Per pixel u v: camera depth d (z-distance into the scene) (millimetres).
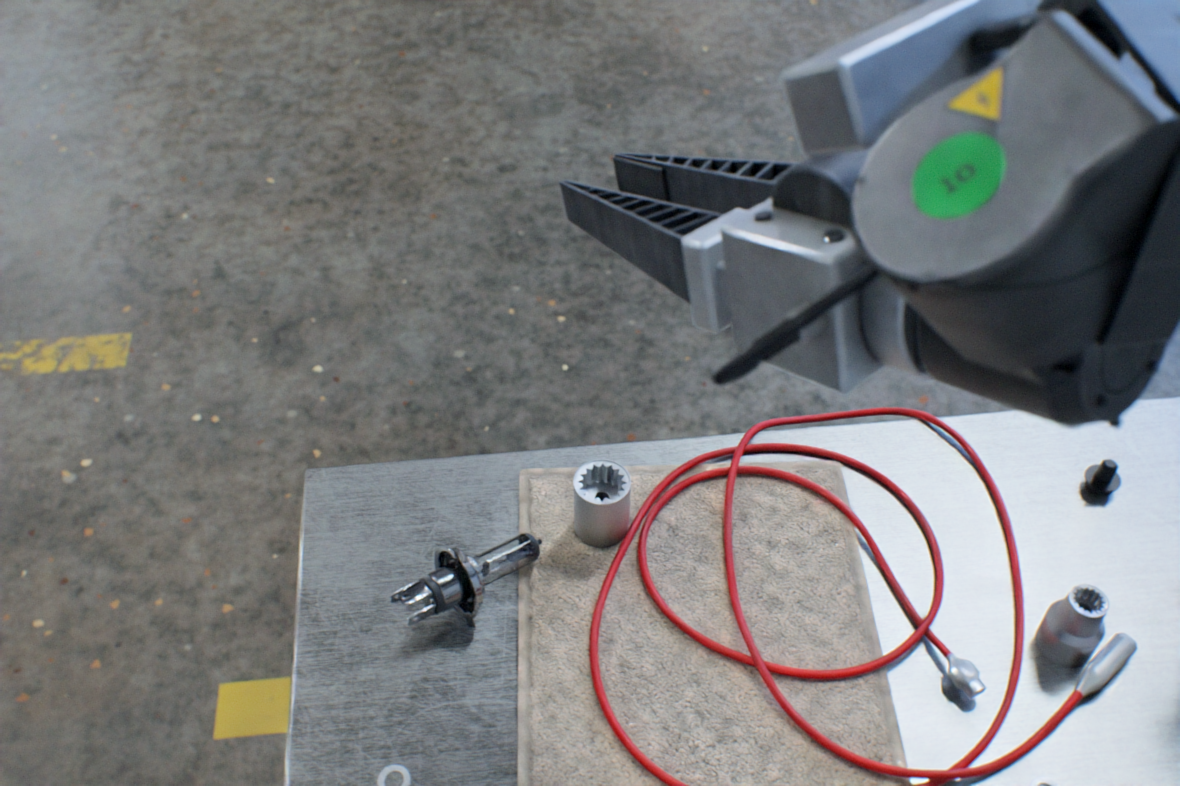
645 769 589
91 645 1659
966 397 1963
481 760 596
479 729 607
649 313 2097
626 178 516
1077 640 614
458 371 2005
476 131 2456
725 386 1981
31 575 1736
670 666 626
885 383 1984
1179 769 592
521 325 2078
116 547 1768
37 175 2363
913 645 639
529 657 630
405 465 722
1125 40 286
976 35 341
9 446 1899
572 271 2170
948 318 301
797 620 645
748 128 2461
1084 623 606
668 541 679
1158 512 697
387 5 2787
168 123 2478
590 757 593
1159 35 286
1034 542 683
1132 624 647
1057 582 665
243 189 2332
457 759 596
